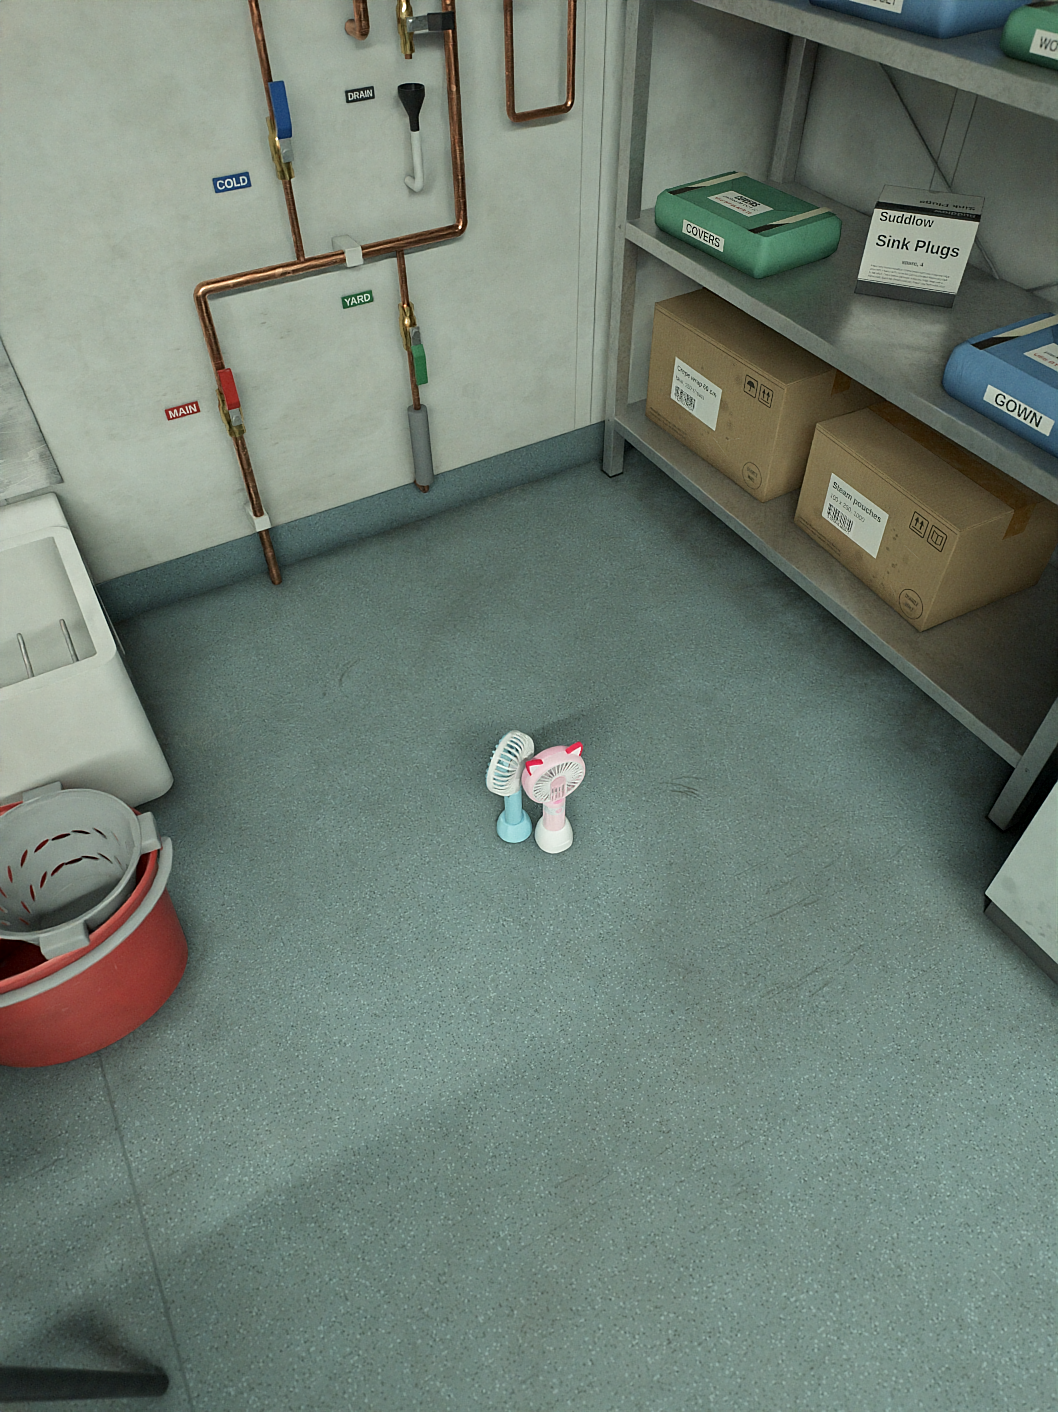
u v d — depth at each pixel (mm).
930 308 1565
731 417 1883
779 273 1662
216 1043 1325
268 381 1761
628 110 1695
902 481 1577
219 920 1457
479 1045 1321
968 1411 1038
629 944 1424
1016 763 1473
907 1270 1130
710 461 1997
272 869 1519
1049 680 1567
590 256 1935
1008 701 1536
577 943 1426
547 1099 1270
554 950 1419
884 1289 1117
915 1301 1109
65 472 1680
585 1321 1098
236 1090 1281
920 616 1633
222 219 1544
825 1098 1267
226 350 1684
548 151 1747
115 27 1317
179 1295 1120
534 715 1740
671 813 1586
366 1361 1073
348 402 1872
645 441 2067
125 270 1520
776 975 1387
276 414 1811
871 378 1438
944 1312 1101
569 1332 1091
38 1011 1187
